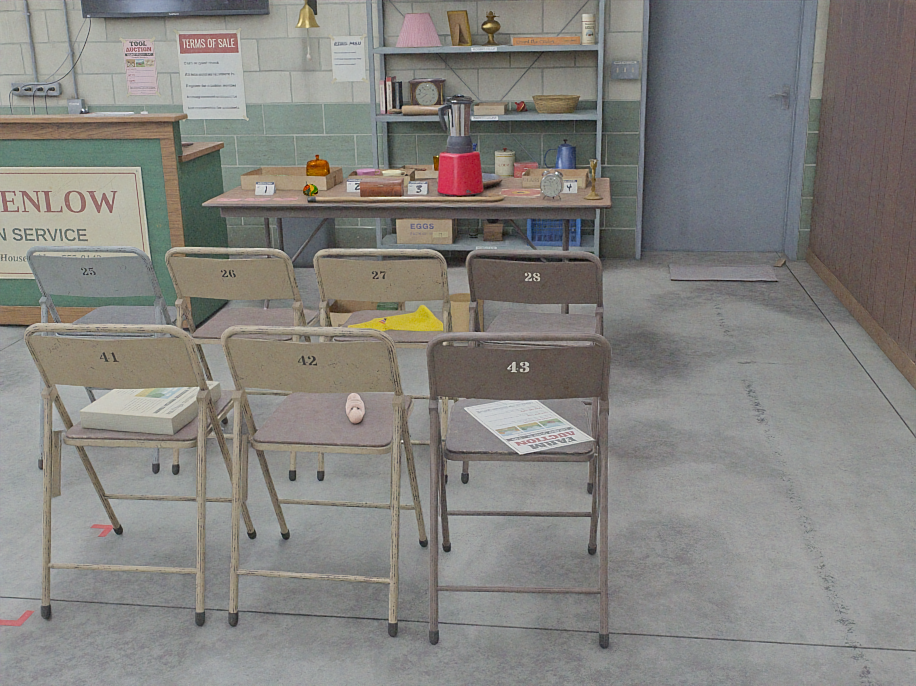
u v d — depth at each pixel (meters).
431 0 6.278
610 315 5.371
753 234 6.700
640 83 6.263
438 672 2.464
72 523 3.241
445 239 6.393
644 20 6.146
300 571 2.930
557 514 2.873
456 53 6.353
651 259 6.582
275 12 6.425
